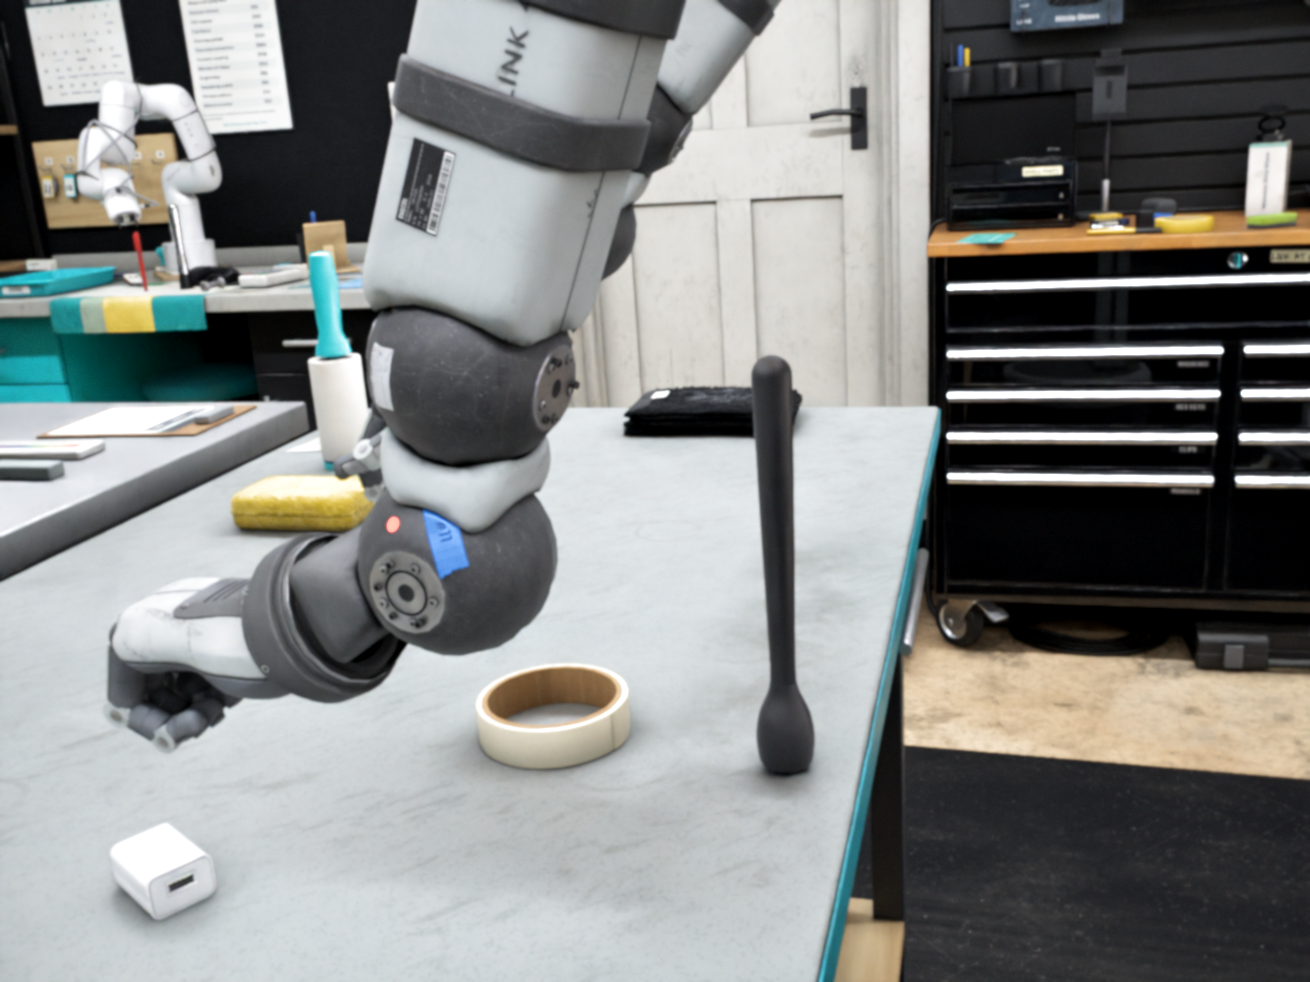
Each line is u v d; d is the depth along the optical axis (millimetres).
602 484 1233
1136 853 2077
